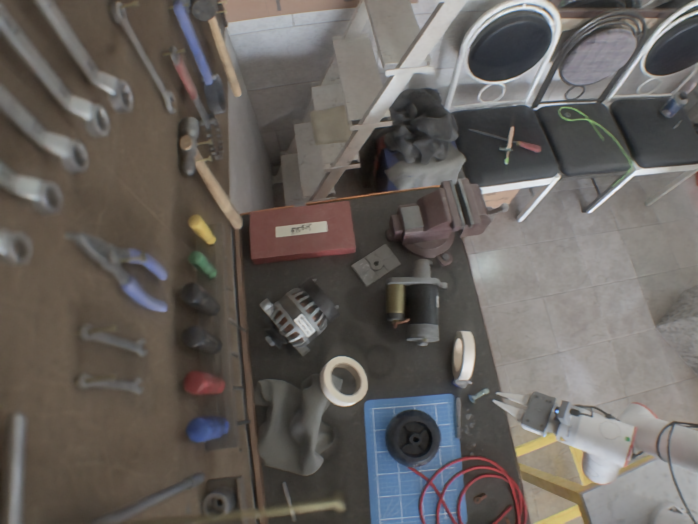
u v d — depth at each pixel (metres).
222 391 0.544
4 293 0.227
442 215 0.926
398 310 0.927
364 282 1.010
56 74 0.304
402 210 0.974
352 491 0.841
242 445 0.700
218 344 0.543
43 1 0.265
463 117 1.664
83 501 0.262
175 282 0.526
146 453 0.368
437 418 0.896
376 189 1.949
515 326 1.838
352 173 2.131
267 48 1.419
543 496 1.565
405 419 0.826
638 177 2.151
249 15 1.262
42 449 0.235
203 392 0.470
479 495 0.836
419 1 1.324
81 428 0.279
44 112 0.285
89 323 0.316
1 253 0.213
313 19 1.334
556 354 1.788
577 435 0.701
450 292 1.009
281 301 0.894
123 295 0.382
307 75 1.584
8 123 0.245
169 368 0.461
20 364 0.231
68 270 0.298
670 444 0.646
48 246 0.277
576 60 1.468
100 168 0.366
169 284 0.504
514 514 0.819
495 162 1.581
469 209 0.921
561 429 0.722
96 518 0.271
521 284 1.913
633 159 1.657
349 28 1.280
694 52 1.473
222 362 0.566
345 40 1.317
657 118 1.694
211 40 0.904
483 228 1.001
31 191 0.242
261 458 0.857
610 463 0.685
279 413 0.887
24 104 0.262
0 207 0.232
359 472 0.856
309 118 1.688
